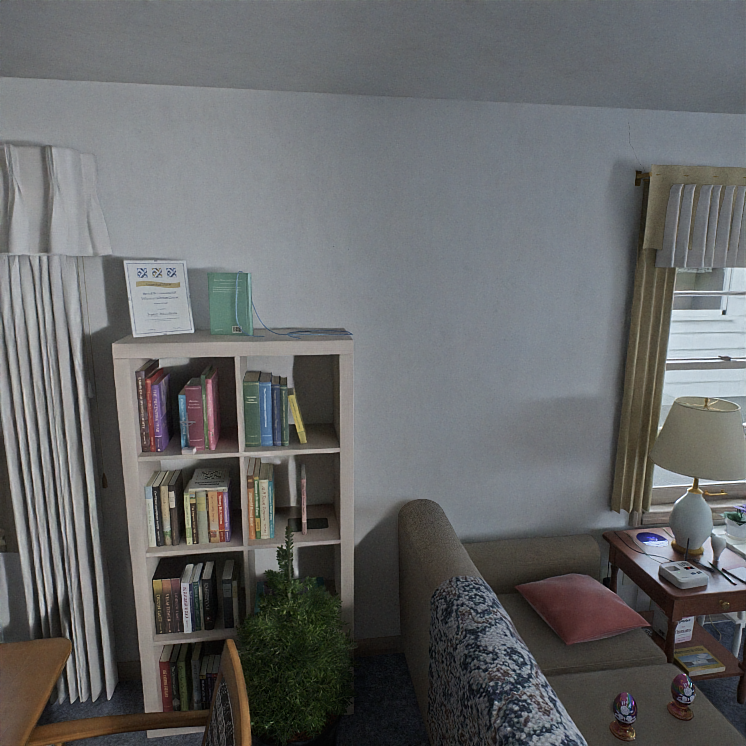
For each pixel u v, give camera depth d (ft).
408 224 7.419
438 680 5.851
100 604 7.297
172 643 6.923
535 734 4.099
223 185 6.974
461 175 7.396
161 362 7.294
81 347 6.745
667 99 7.103
